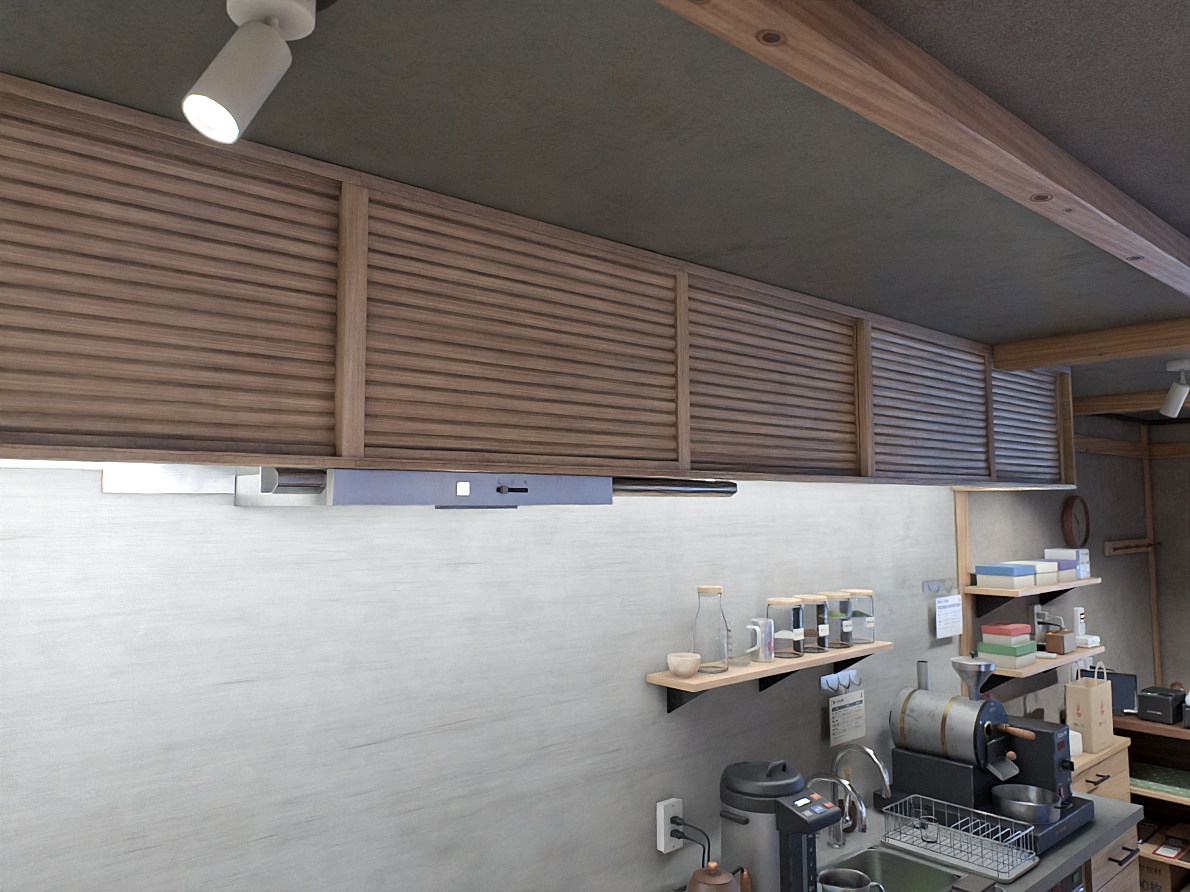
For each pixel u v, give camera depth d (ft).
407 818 5.739
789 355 6.629
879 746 9.625
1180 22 2.920
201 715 4.926
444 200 4.484
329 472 4.162
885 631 9.865
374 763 5.609
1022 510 12.576
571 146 3.904
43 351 3.357
